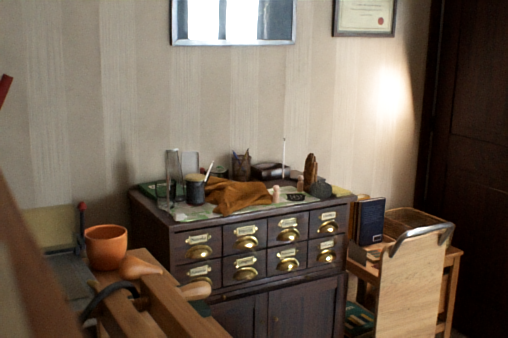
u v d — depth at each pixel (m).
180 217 1.939
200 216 1.988
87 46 2.078
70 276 1.418
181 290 1.183
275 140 2.577
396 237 2.809
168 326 1.071
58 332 0.269
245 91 2.444
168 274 1.592
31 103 2.028
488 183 2.776
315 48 2.567
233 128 2.457
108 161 2.220
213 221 1.975
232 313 2.120
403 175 3.024
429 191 3.108
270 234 2.145
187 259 1.994
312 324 2.343
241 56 2.396
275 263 2.189
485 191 2.789
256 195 2.139
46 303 0.295
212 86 2.363
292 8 2.443
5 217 0.417
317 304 2.331
